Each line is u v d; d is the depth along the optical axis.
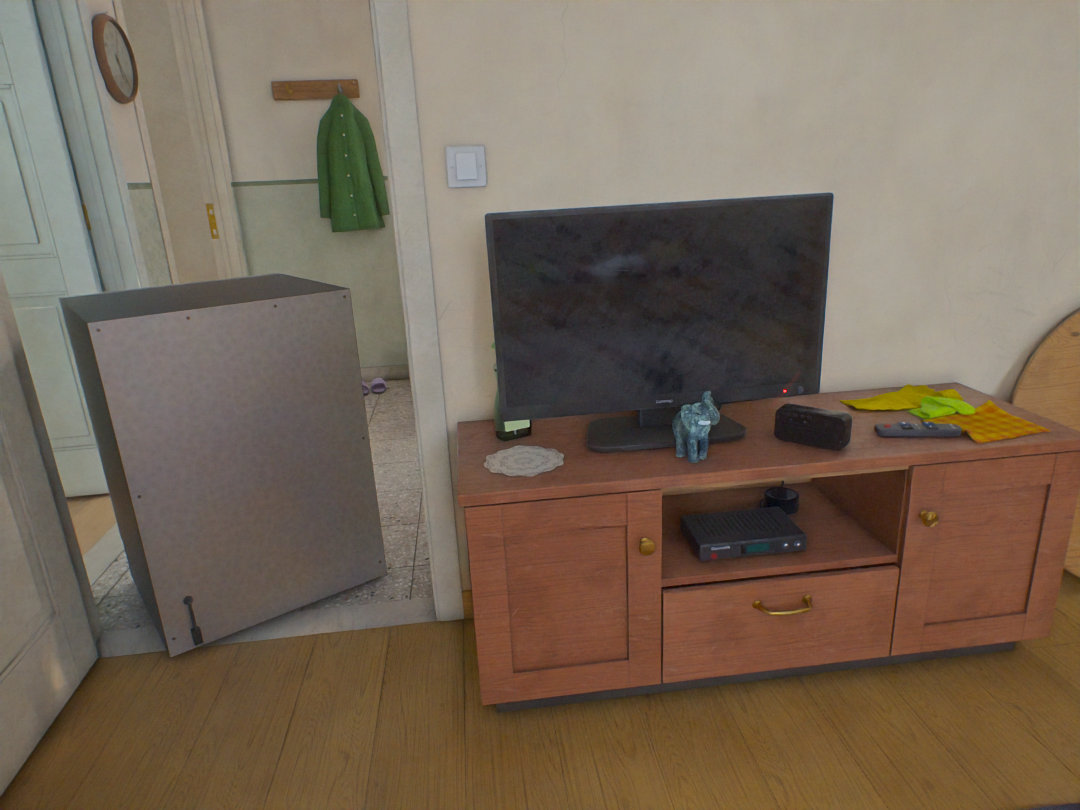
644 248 1.476
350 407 1.978
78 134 2.511
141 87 3.816
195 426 1.741
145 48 3.765
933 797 1.348
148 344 1.639
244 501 1.855
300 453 1.919
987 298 1.864
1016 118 1.729
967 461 1.489
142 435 1.673
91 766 1.509
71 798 1.431
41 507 1.657
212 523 1.817
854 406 1.739
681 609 1.511
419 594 2.081
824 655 1.596
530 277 1.466
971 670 1.676
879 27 1.626
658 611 1.506
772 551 1.572
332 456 1.978
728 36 1.591
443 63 1.536
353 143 3.831
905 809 1.325
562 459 1.515
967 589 1.600
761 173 1.692
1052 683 1.624
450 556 1.888
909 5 1.619
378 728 1.576
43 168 2.487
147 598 1.952
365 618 1.975
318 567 2.027
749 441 1.569
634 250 1.474
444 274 1.671
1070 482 1.536
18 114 2.429
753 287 1.530
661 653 1.554
